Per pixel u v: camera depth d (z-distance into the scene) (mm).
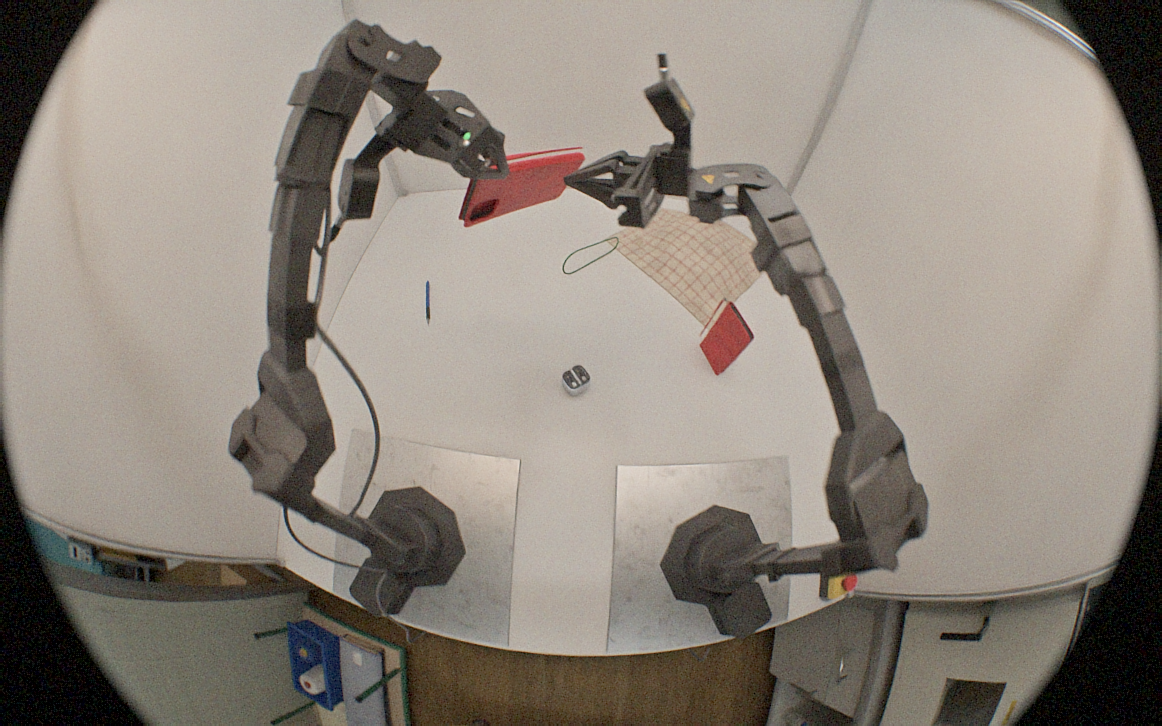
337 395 616
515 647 380
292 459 160
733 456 591
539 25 535
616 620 412
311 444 170
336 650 558
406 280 795
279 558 371
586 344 716
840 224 658
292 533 229
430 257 838
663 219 939
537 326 735
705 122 750
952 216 281
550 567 476
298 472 160
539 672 804
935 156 284
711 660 813
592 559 487
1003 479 132
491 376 668
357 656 550
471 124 195
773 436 611
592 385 668
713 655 828
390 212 952
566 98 730
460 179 974
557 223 915
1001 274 182
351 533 265
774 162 816
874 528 133
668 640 384
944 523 230
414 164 903
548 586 456
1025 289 130
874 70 358
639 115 763
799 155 767
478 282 795
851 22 327
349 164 188
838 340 202
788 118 668
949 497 242
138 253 127
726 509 516
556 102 742
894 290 477
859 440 166
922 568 233
